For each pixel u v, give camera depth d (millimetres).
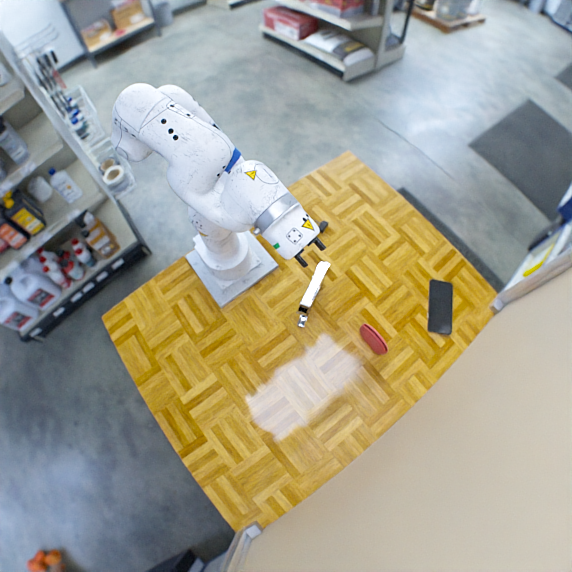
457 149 2006
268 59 2482
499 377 431
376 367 727
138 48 2761
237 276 792
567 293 434
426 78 2375
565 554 111
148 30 2960
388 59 2396
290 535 462
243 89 2289
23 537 1062
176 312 790
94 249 1507
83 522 1136
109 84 2481
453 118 2150
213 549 1121
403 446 508
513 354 454
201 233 625
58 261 1406
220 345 756
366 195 921
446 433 419
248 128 2088
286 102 2201
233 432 675
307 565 325
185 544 1126
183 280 825
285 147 2001
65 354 1484
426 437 466
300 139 2030
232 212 461
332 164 971
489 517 195
